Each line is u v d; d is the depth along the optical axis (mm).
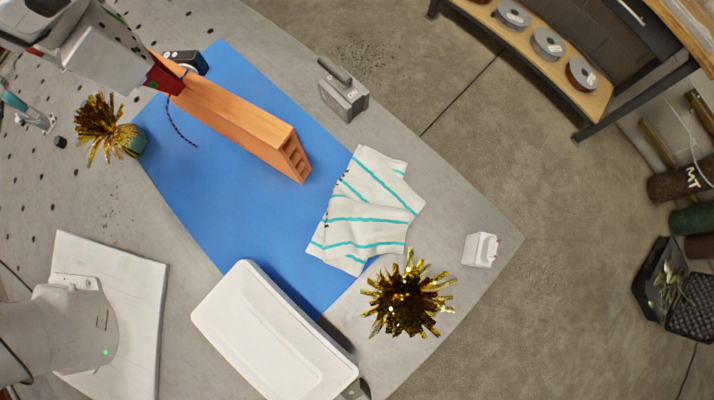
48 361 238
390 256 420
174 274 414
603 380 1115
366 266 414
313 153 447
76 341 294
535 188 1322
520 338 1184
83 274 398
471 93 1420
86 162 453
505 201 1310
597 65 1256
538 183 1327
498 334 1191
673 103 971
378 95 1414
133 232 426
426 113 1395
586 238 1271
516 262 1254
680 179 1044
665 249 1123
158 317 388
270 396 307
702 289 951
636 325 1167
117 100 478
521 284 1234
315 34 1495
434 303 295
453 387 1147
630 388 1090
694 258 1160
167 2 529
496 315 1209
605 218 1290
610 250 1256
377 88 1422
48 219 430
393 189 422
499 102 1412
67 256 403
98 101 340
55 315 276
